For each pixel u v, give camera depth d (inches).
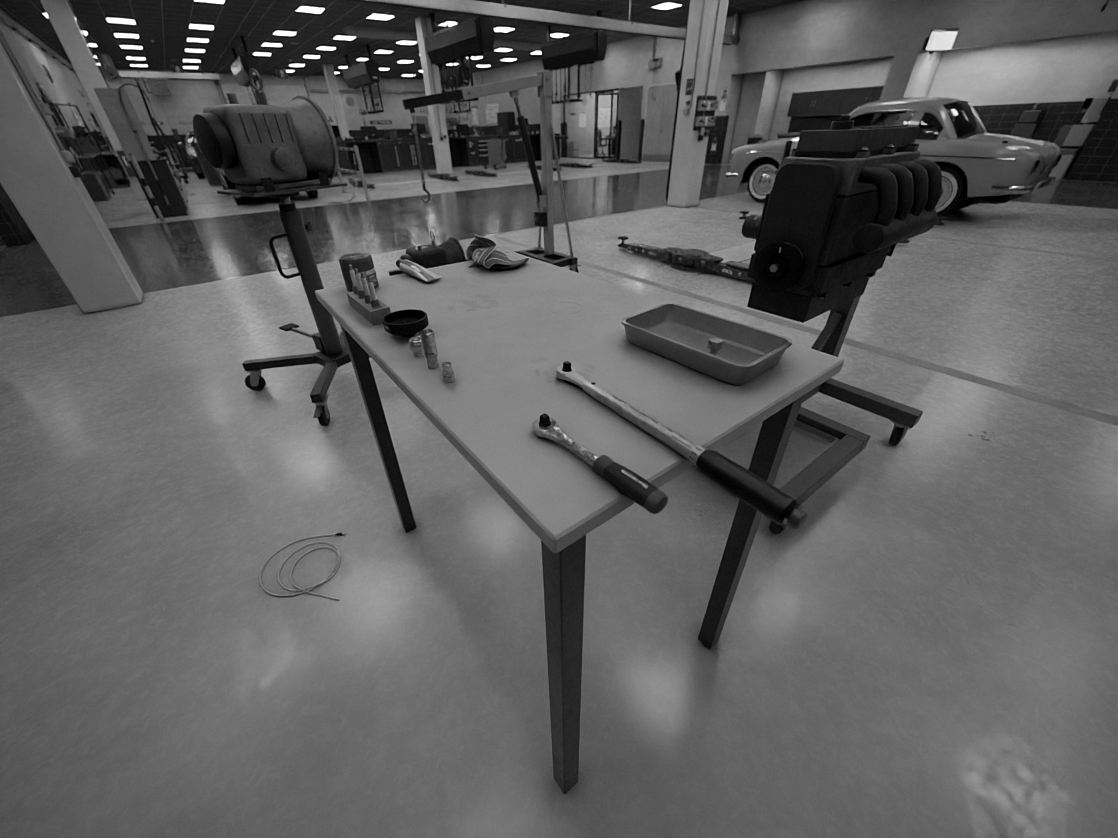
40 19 439.31
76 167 129.15
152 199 287.22
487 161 675.20
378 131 1016.64
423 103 115.59
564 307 36.99
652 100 629.68
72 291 136.41
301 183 75.93
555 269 47.01
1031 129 396.81
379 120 1008.86
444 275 46.15
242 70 557.78
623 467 18.27
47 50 543.28
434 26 467.03
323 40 576.40
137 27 481.69
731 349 28.95
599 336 31.68
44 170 123.02
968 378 91.57
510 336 32.10
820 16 447.06
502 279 44.37
